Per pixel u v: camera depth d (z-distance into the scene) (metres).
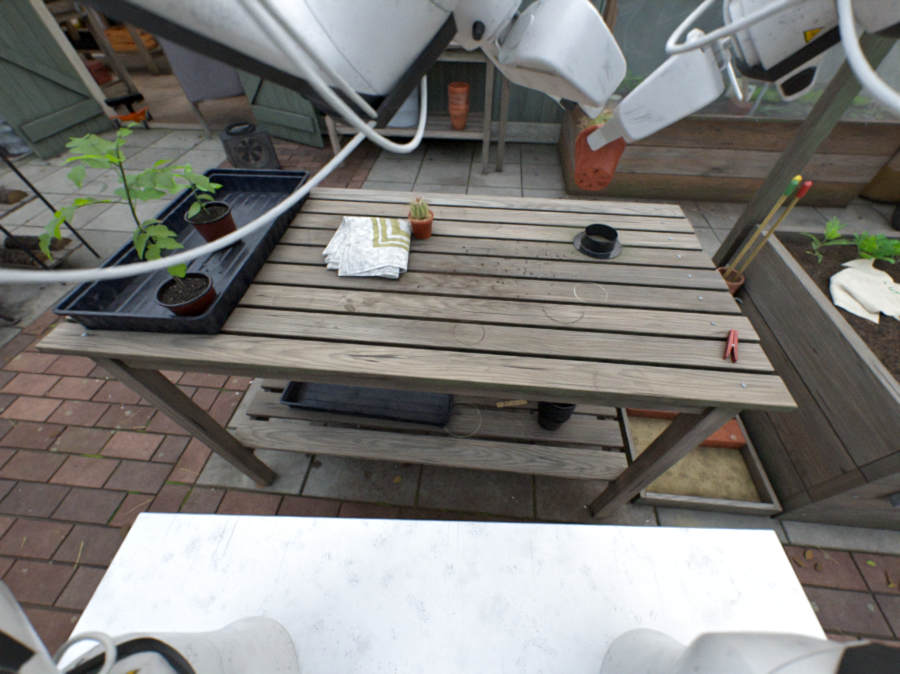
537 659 0.436
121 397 1.472
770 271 1.253
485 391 0.653
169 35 0.169
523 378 0.589
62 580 1.065
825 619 1.012
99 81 3.519
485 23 0.306
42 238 0.450
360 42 0.234
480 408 1.445
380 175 2.755
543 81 0.364
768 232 1.213
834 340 1.009
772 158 2.264
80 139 0.491
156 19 0.160
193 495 1.223
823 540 1.141
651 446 0.819
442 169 2.826
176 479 1.258
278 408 1.154
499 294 0.721
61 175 2.736
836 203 2.442
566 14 0.283
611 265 0.783
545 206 0.943
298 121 2.933
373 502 1.209
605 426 1.117
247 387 1.507
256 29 0.193
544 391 0.587
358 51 0.238
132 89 3.733
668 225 0.887
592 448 1.336
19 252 1.837
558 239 0.846
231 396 1.477
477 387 0.597
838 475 0.973
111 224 2.302
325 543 0.516
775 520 1.178
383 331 0.655
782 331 1.185
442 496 1.224
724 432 1.282
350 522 0.534
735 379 0.589
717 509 1.165
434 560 0.503
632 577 0.490
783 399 0.565
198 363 0.620
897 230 2.274
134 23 0.157
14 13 2.625
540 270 0.771
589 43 0.286
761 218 1.366
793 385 1.132
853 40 0.183
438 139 3.215
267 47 0.202
